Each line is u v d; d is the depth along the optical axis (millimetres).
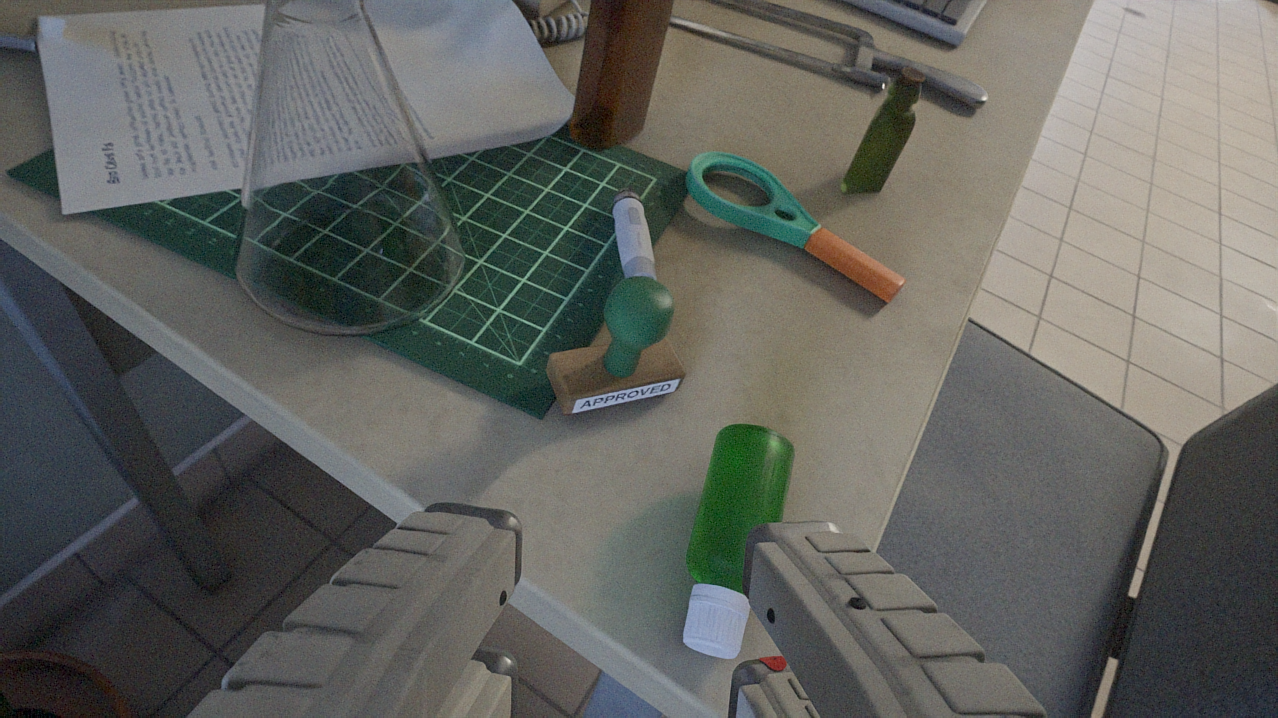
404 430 303
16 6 453
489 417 315
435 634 98
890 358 387
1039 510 685
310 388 308
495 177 422
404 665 91
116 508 880
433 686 97
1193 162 2354
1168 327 1722
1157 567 624
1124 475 742
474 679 132
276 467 1072
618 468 310
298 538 1009
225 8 495
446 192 405
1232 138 2544
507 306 356
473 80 487
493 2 536
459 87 478
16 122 383
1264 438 622
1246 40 3327
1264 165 2442
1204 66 2987
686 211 440
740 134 512
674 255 411
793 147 513
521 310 356
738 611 254
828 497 320
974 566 631
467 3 550
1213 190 2247
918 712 88
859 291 420
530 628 986
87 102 398
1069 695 579
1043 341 1600
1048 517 681
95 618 897
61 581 853
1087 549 666
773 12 653
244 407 320
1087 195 2078
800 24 659
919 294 428
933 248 462
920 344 399
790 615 115
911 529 640
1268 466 584
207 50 456
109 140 381
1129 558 688
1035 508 685
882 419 357
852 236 455
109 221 348
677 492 308
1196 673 490
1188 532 617
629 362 311
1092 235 1936
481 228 390
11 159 365
